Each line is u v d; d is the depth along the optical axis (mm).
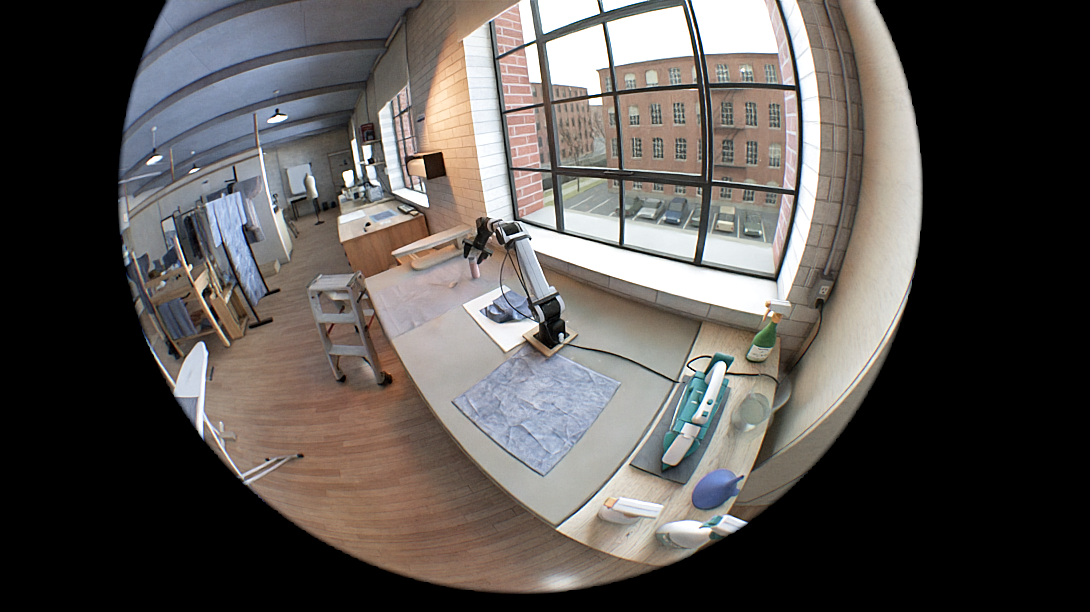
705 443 233
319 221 5566
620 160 996
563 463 313
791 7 237
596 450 332
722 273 719
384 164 3357
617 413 423
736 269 692
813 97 286
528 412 475
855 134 172
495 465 321
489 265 1287
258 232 2652
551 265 1174
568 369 605
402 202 3009
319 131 6450
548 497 225
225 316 1056
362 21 1650
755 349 383
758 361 369
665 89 768
